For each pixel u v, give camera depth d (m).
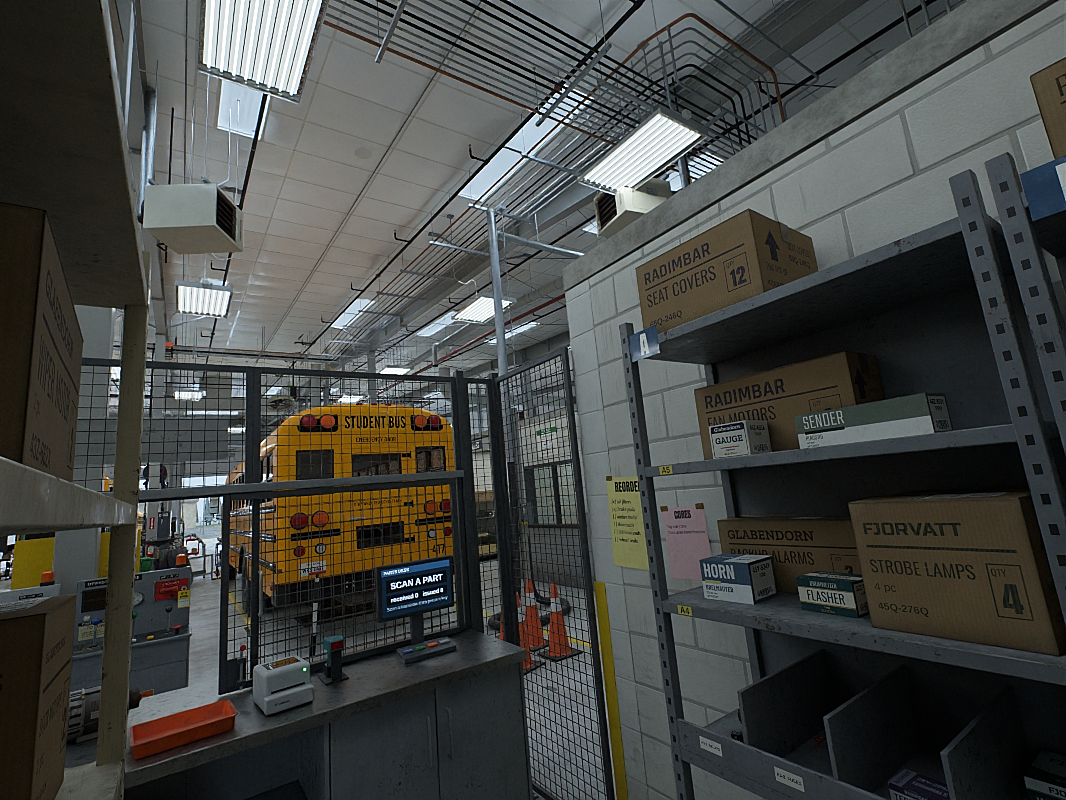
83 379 3.684
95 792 0.724
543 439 9.408
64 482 0.335
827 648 1.568
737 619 1.327
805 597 1.296
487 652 2.406
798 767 1.187
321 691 2.096
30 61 0.443
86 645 3.292
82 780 0.762
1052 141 0.903
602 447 2.458
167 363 2.306
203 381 22.990
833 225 1.609
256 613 2.306
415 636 2.547
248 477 2.396
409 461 7.257
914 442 1.018
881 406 1.162
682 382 2.077
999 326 0.916
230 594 11.382
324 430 6.689
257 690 1.985
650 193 6.015
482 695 2.283
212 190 5.512
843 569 1.363
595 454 2.498
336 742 1.928
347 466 6.764
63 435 0.647
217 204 5.593
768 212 1.791
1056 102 0.900
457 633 2.787
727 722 1.584
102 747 0.810
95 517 0.464
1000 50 1.287
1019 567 0.920
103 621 3.403
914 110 1.437
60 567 3.421
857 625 1.139
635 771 2.219
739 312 1.350
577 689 4.292
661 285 1.619
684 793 1.444
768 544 1.536
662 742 2.106
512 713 2.346
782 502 1.699
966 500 0.986
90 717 1.825
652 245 2.234
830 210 1.616
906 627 1.061
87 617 3.355
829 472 1.579
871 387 1.404
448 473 2.914
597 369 2.505
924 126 1.416
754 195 1.839
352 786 1.929
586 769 3.076
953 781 0.960
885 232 1.487
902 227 1.452
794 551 1.471
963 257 1.099
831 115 1.623
